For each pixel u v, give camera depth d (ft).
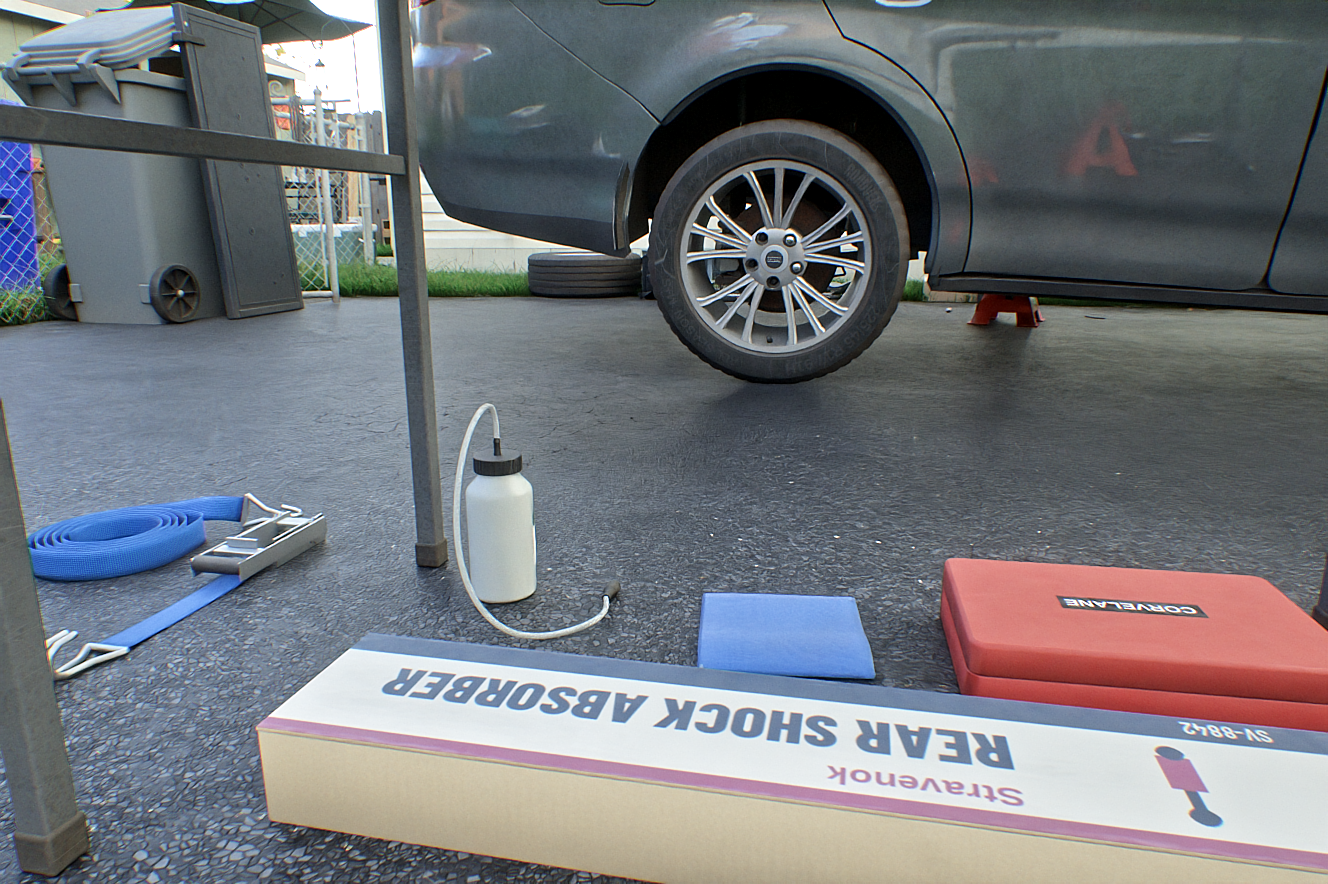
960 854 1.657
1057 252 6.591
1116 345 9.479
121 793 2.116
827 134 6.587
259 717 2.440
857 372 7.881
